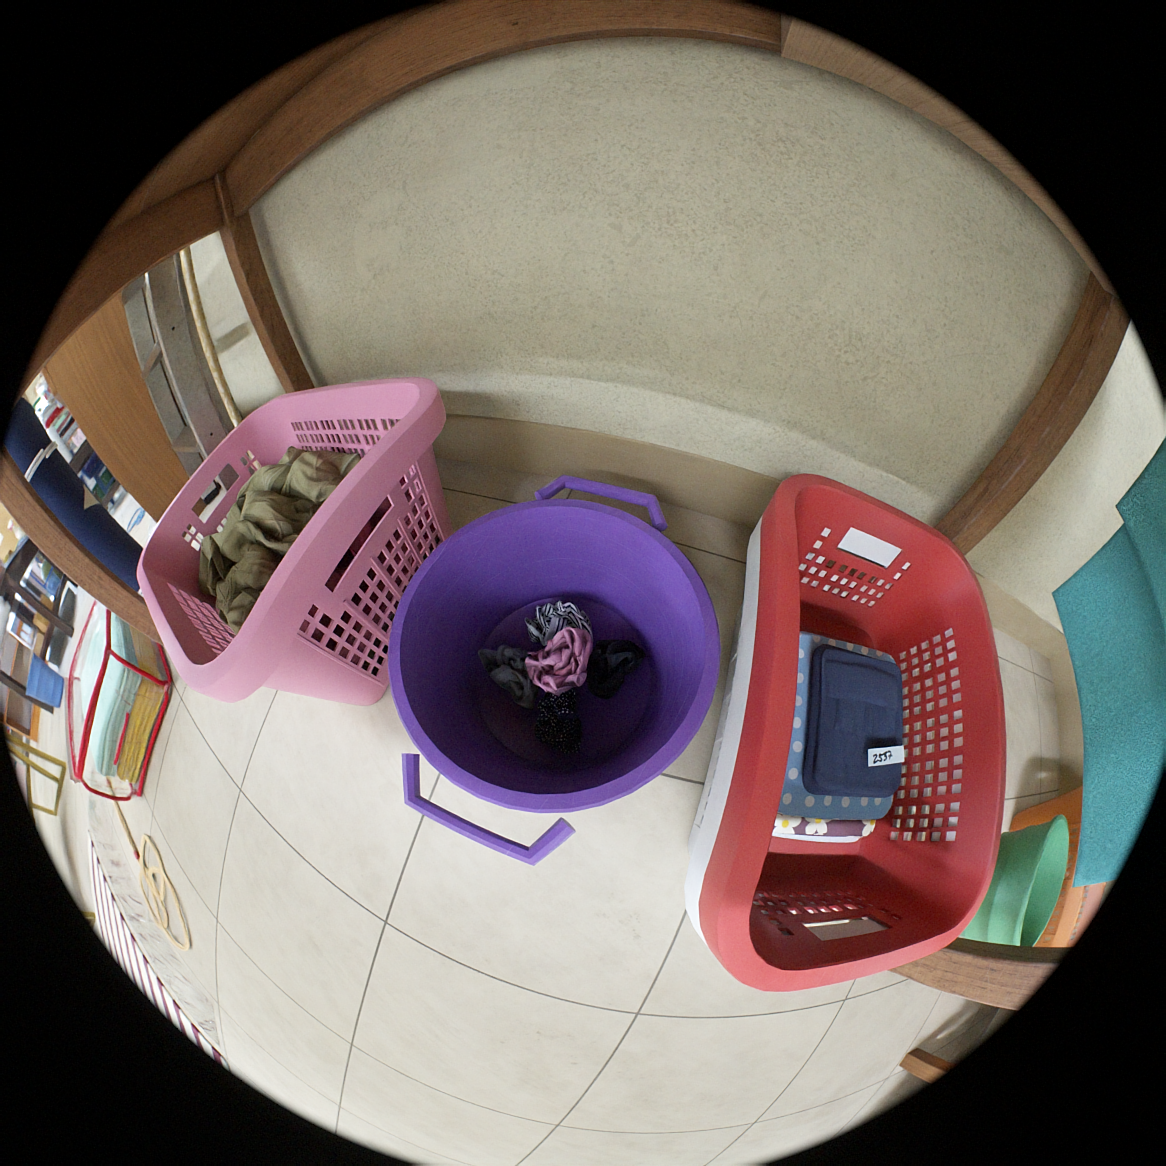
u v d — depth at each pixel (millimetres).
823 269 171
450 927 218
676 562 271
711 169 127
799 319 226
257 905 166
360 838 261
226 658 128
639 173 149
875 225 105
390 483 234
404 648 237
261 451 362
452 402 462
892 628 317
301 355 409
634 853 273
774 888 195
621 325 303
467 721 291
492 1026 143
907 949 59
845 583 324
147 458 322
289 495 341
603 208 190
